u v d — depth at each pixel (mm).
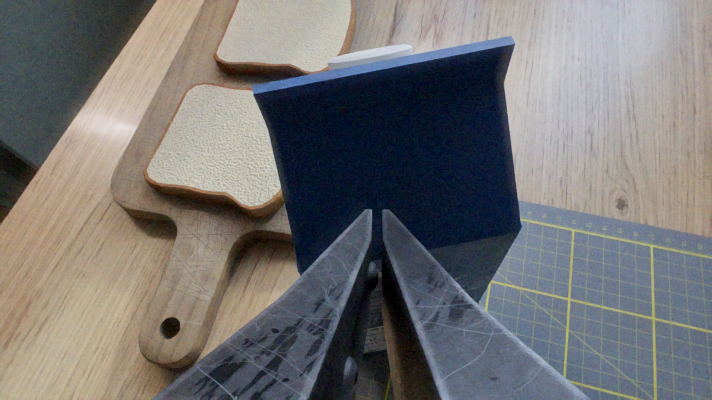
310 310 62
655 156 334
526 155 344
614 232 306
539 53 393
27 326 312
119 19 782
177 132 345
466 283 175
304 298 65
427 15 428
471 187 132
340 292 66
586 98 365
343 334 64
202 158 331
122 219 348
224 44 388
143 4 830
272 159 325
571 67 382
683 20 397
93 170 373
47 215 355
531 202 325
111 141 386
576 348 272
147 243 336
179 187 320
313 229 132
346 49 377
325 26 388
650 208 315
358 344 80
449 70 118
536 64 387
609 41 393
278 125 125
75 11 694
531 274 297
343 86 116
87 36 725
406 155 129
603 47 390
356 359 79
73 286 324
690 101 355
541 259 301
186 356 277
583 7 416
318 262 75
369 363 279
